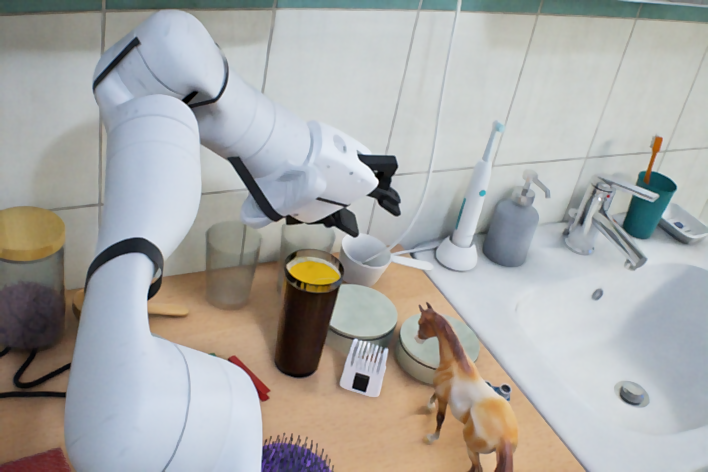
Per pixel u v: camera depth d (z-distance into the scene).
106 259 0.508
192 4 0.895
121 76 0.641
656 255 1.383
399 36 1.045
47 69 0.864
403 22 1.035
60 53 0.860
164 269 1.100
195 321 1.042
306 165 0.781
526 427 0.990
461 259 1.227
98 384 0.449
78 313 0.971
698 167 1.521
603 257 1.345
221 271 1.135
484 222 1.334
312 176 0.735
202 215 1.076
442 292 1.190
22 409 0.870
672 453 0.992
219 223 1.096
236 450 0.470
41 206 0.960
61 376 0.922
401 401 0.990
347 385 0.987
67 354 0.952
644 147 1.408
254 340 1.033
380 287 1.170
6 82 0.851
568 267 1.301
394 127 1.132
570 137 1.305
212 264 1.133
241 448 0.471
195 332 1.025
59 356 0.947
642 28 1.231
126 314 0.469
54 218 0.916
